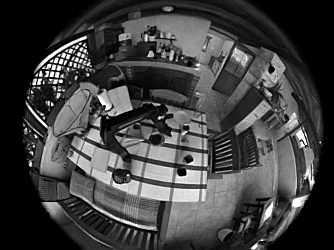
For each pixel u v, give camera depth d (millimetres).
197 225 829
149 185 536
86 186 488
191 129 841
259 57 640
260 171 1764
